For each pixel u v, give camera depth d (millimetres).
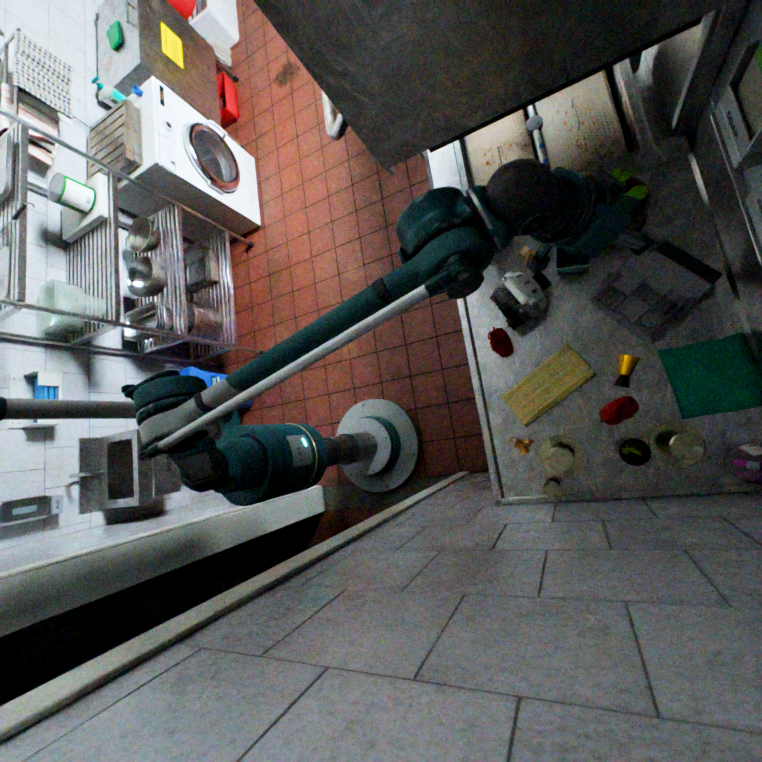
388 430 2166
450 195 453
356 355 2466
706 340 955
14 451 1831
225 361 3007
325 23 578
